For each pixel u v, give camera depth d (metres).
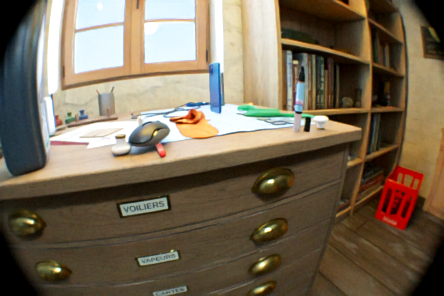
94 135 0.439
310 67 0.928
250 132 0.422
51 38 0.680
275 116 0.581
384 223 1.209
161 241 0.350
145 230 0.332
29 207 0.235
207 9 1.099
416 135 1.445
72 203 0.270
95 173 0.247
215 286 0.438
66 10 0.764
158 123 0.345
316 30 1.180
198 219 0.367
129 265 0.336
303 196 0.467
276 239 0.468
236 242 0.419
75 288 0.297
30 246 0.243
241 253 0.438
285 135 0.393
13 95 0.187
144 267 0.350
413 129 1.473
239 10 0.986
